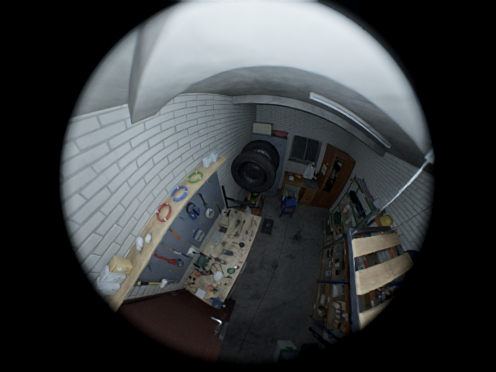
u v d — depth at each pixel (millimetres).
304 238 1832
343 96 151
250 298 694
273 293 758
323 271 797
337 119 619
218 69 103
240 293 808
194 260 828
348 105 194
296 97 654
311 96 369
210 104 719
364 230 143
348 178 1514
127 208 174
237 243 1195
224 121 1061
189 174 765
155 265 229
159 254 325
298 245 1714
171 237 526
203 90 471
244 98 962
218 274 725
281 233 2068
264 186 1443
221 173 1327
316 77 142
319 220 2157
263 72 250
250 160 1272
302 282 822
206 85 377
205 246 1101
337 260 669
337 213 1551
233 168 1436
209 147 963
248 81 410
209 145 953
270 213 2574
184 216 725
